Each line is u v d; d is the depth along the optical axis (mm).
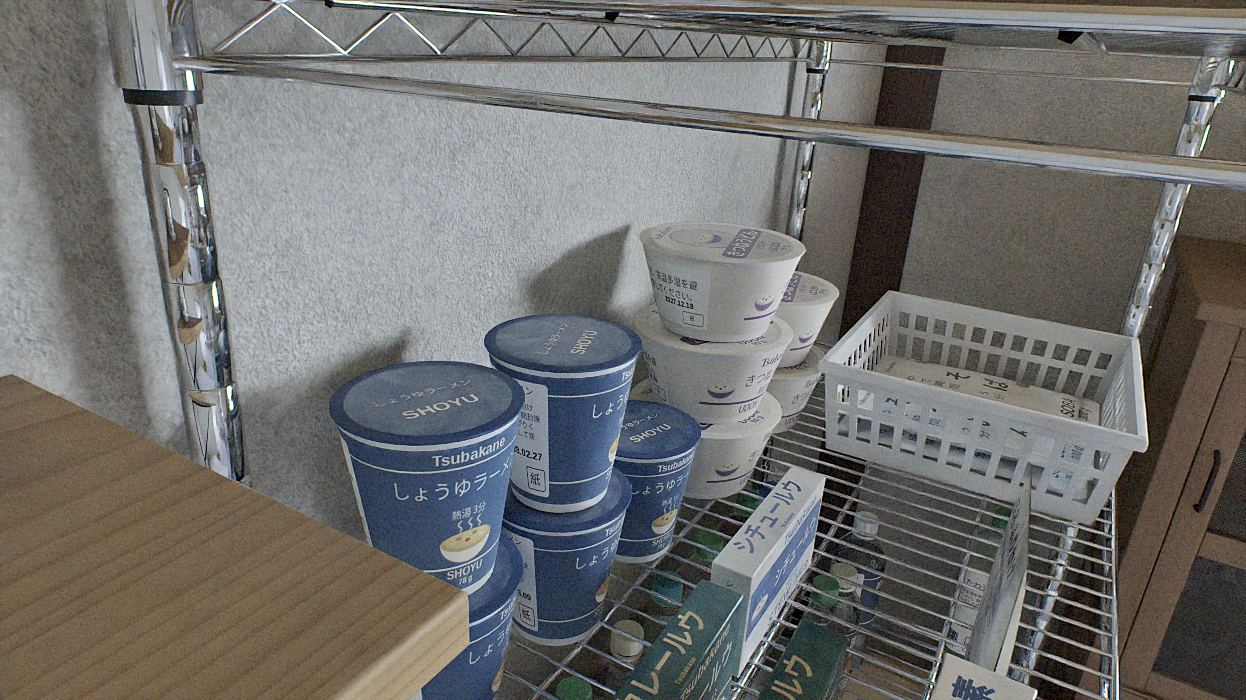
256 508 240
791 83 1031
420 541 392
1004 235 1414
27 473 251
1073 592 1490
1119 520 1231
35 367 327
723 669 475
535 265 622
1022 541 409
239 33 346
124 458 262
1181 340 1115
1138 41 332
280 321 427
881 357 1011
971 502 1589
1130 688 1120
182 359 348
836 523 699
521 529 494
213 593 204
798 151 1050
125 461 261
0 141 298
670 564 1059
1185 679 1089
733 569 498
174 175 318
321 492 482
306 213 425
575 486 491
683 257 624
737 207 967
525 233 601
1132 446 662
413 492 377
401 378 424
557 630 532
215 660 183
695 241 670
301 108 407
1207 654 1065
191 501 241
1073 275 1377
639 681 408
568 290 674
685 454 593
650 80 711
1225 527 1010
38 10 299
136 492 244
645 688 404
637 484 588
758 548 520
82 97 319
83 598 200
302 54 375
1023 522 427
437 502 382
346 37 421
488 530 412
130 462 260
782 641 1866
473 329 573
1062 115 1315
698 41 775
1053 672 1524
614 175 695
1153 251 880
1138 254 1319
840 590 977
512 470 502
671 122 207
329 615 198
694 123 204
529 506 505
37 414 287
